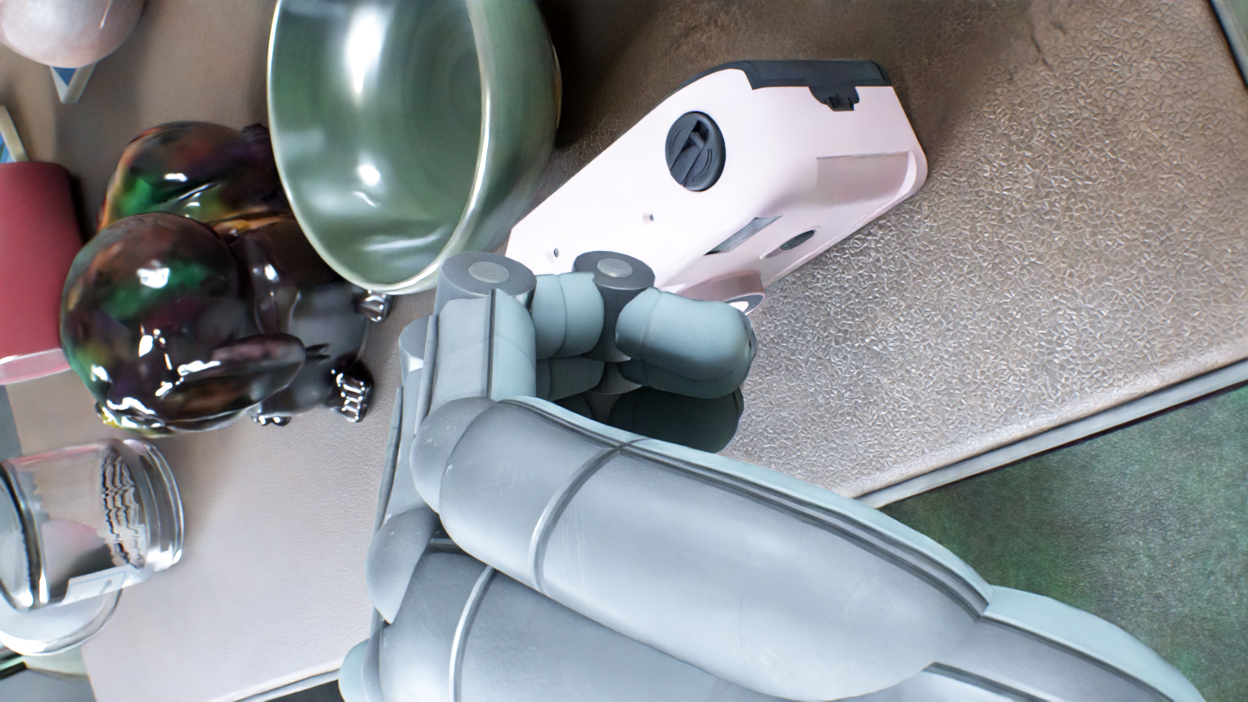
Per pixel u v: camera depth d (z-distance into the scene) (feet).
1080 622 0.553
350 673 0.942
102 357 1.455
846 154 1.031
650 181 1.054
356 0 1.452
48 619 2.200
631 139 1.061
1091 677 0.523
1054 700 0.516
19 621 2.194
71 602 2.222
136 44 2.069
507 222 1.288
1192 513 3.431
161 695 2.374
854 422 1.197
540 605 0.613
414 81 1.482
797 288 1.220
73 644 2.213
